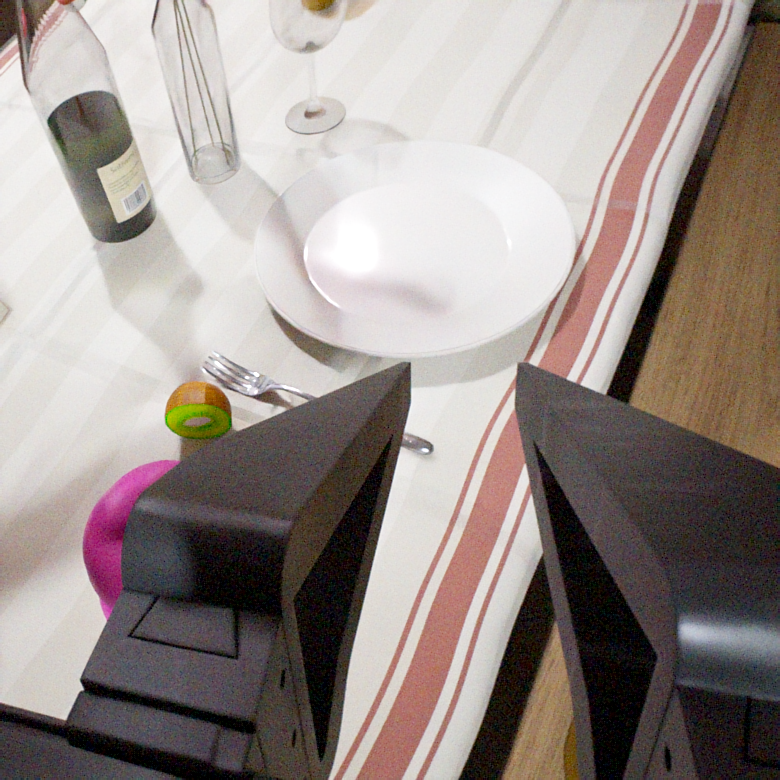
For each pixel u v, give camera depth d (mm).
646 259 559
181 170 787
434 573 462
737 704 56
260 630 72
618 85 680
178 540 77
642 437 86
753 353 796
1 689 499
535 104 696
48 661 501
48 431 622
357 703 432
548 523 105
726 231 896
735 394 775
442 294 585
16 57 1039
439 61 776
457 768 405
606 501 75
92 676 72
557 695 658
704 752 54
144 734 66
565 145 654
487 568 454
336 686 100
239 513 76
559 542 101
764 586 56
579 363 520
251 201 726
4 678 503
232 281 667
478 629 435
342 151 733
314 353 594
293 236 663
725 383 784
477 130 697
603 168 624
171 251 714
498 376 535
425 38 807
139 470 438
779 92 1003
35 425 630
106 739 67
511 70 735
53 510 573
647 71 680
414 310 583
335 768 416
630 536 68
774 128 969
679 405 784
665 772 60
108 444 597
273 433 100
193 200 751
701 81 648
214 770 62
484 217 620
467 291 580
